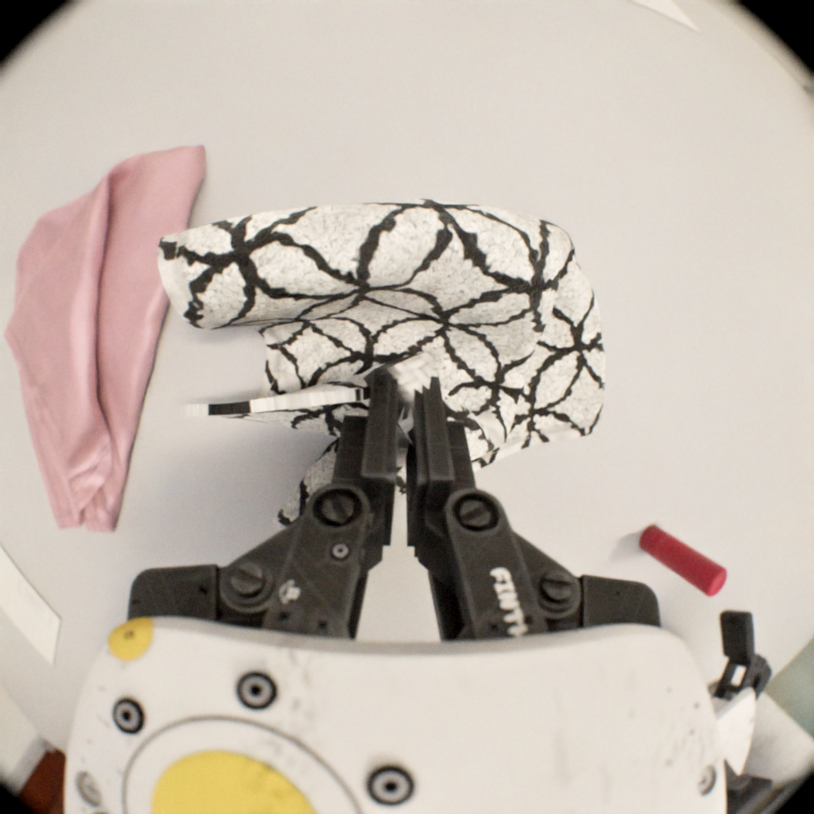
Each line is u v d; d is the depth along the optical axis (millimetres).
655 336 175
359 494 68
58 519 164
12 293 139
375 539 70
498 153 155
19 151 114
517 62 144
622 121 153
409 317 127
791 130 150
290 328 141
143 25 106
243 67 133
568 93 149
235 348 161
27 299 128
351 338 143
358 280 92
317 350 150
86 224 119
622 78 146
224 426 166
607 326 172
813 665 530
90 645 180
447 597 74
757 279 175
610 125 153
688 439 186
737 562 210
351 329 140
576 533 188
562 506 184
